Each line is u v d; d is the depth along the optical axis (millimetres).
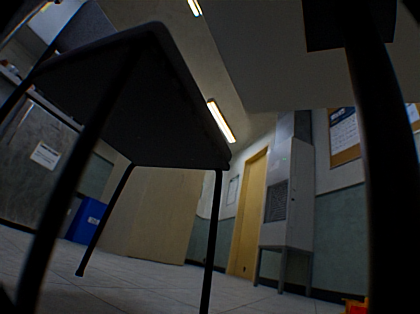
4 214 1206
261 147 3911
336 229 1871
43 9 1594
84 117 544
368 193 249
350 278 1563
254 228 3455
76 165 208
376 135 259
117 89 264
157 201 2518
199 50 2814
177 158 654
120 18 2569
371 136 265
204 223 4834
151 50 315
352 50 347
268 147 3654
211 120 508
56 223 182
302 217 2108
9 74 1220
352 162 1950
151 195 2427
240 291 1430
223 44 610
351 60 346
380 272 197
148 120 494
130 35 317
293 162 2315
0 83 1198
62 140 1591
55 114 1552
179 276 1544
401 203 208
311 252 2002
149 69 350
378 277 197
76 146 216
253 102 800
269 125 3932
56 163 1547
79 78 404
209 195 5131
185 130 499
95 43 365
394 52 496
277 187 2469
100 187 2576
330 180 2145
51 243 176
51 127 1511
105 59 347
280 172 2409
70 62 368
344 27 387
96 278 708
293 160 2325
